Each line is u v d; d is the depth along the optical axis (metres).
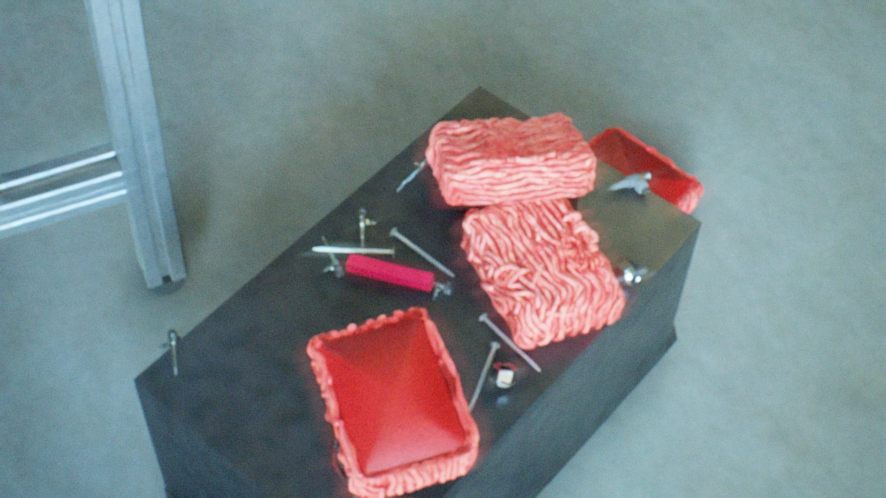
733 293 1.590
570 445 1.390
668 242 1.334
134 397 1.439
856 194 1.707
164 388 1.181
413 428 1.060
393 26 1.867
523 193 1.297
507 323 1.257
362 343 1.110
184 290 1.544
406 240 1.310
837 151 1.757
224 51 1.815
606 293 1.245
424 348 1.111
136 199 1.408
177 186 1.650
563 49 1.857
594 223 1.345
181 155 1.685
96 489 1.355
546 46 1.859
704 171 1.720
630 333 1.348
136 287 1.541
